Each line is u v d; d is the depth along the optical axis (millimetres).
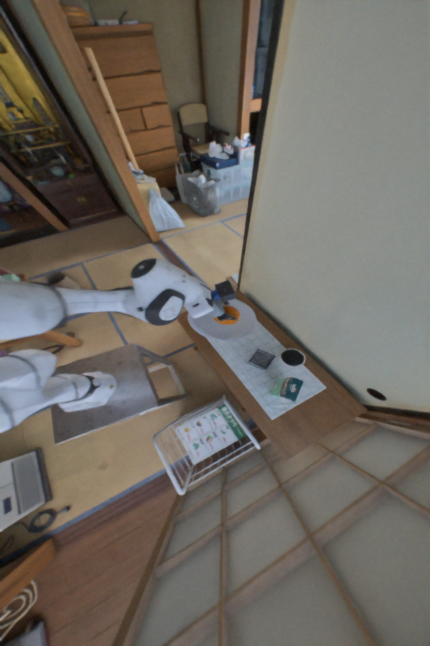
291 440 645
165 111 2223
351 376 688
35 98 1846
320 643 254
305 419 676
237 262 2157
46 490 1154
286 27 279
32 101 1870
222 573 394
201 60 2258
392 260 352
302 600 306
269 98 353
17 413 417
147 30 1718
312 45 269
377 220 333
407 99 232
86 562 1013
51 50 1142
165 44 2066
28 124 1912
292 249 540
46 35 1060
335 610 277
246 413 1363
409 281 351
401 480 419
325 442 728
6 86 1742
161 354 1608
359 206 342
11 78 1719
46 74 1596
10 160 1774
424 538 308
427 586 257
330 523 387
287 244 544
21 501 1022
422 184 265
